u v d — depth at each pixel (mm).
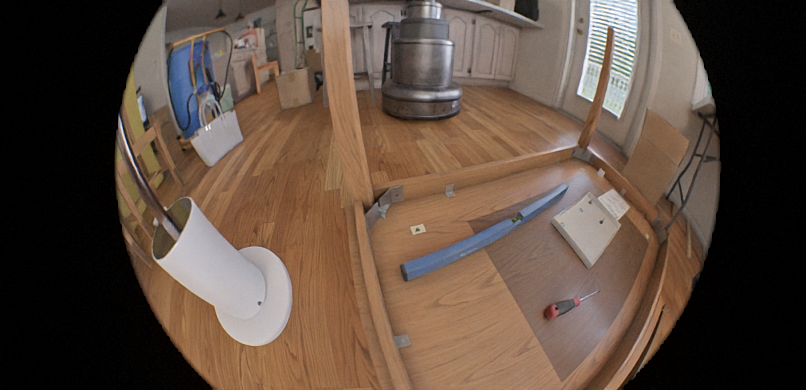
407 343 230
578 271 309
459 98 1035
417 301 304
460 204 524
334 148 797
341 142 339
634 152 504
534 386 114
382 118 1083
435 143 850
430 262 329
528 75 1832
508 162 585
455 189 571
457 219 480
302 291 304
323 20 208
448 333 248
